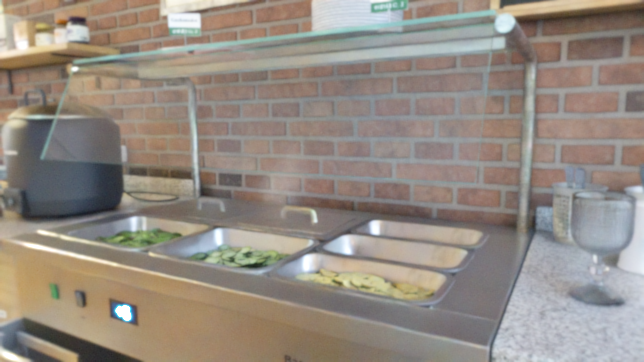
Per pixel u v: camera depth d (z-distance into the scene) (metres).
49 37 1.843
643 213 0.821
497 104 1.186
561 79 1.108
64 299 1.066
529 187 1.116
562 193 1.008
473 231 1.145
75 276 1.032
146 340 0.935
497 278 0.814
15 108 2.310
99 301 0.999
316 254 0.959
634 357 0.543
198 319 0.851
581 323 0.632
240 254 1.047
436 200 1.297
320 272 0.958
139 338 0.946
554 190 1.037
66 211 1.351
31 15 2.149
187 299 0.831
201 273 0.859
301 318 0.708
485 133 1.209
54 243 1.084
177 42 1.711
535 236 1.094
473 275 0.830
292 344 0.749
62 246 1.057
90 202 1.383
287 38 0.890
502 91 1.180
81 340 1.317
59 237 1.140
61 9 2.032
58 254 1.019
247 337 0.796
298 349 0.744
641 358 0.541
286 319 0.723
